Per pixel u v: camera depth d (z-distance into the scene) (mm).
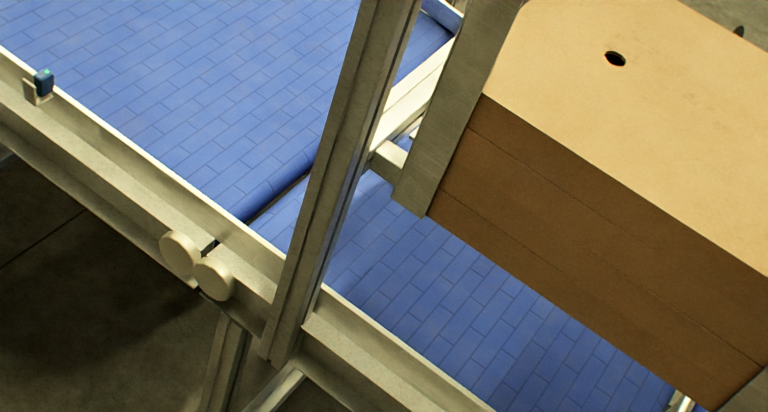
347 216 1302
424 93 1029
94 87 1336
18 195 2252
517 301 1281
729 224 803
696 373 876
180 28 1465
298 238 1030
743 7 3720
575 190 836
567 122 837
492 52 796
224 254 1210
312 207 985
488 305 1264
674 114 886
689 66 945
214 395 1418
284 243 1242
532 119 827
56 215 2242
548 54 897
